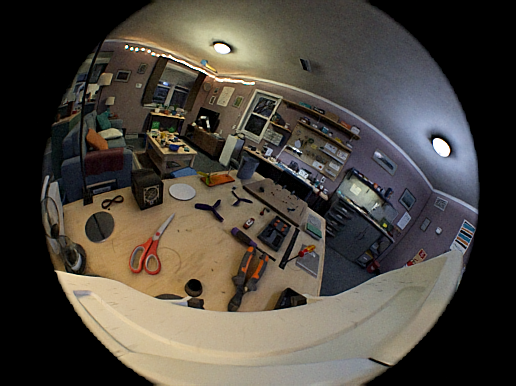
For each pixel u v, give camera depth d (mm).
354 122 1904
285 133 2598
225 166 3158
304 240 531
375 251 1773
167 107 2384
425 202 1314
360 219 1808
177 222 325
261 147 2914
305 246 497
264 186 799
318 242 563
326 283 1349
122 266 141
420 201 1402
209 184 554
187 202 411
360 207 1998
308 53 947
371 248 1806
